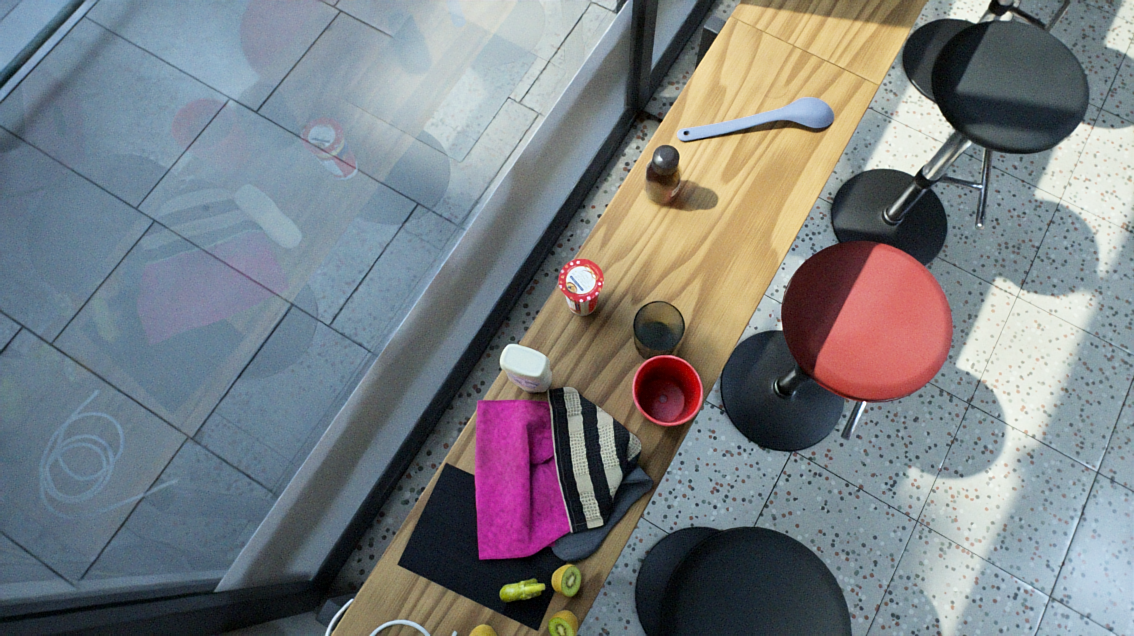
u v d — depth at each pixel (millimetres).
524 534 1086
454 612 1079
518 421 1125
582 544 1096
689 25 1885
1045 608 2011
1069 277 2301
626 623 2013
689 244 1251
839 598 1321
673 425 1062
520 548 1086
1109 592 2020
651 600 2015
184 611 996
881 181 2392
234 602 1133
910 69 2525
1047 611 2007
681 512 2101
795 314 1482
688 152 1305
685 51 1902
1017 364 2218
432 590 1088
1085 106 1626
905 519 2086
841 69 1353
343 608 1115
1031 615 2005
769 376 2192
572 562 1097
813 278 1499
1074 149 2437
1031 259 2321
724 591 1318
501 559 1099
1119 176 2405
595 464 1101
